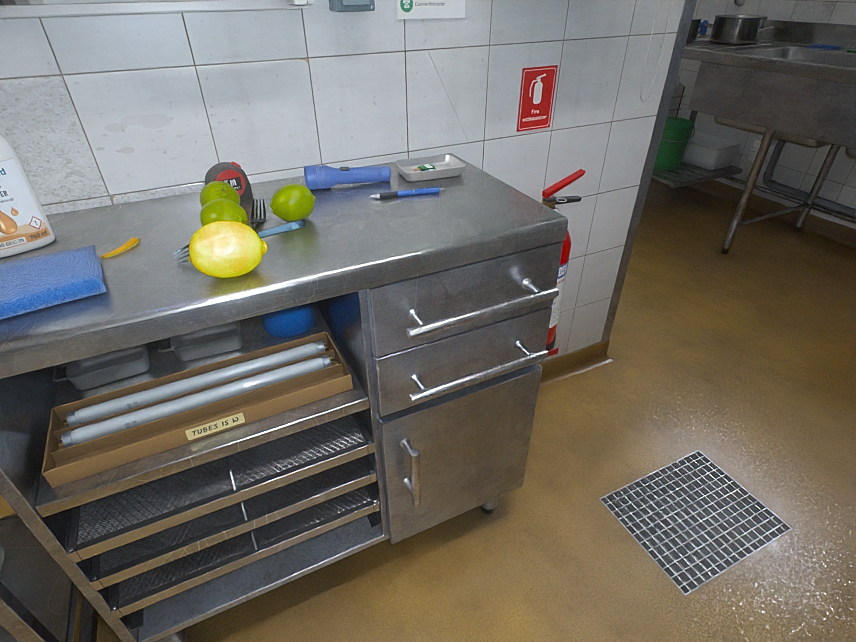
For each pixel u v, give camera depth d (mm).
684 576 1235
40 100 795
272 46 896
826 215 2732
